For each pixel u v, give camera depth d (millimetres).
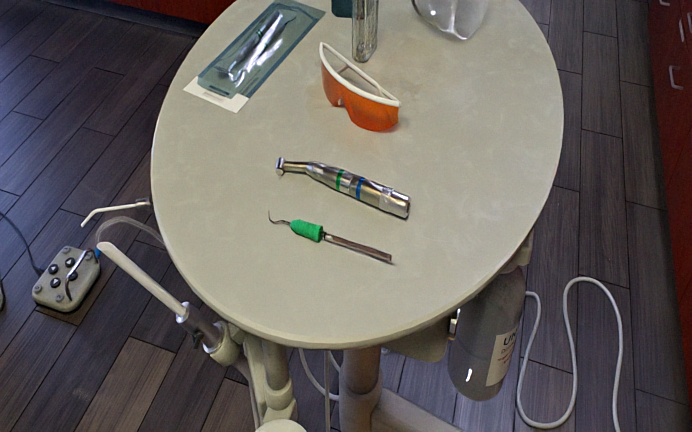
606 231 1859
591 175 2019
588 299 1693
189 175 678
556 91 788
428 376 1531
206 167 686
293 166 674
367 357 1081
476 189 670
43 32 2529
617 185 1990
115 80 2320
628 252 1807
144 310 1646
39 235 1812
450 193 666
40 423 1436
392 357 1565
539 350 1585
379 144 717
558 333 1620
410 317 559
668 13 2131
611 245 1822
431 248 614
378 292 578
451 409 1475
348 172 654
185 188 664
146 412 1458
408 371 1540
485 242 621
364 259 604
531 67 824
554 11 2705
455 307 574
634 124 2197
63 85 2295
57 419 1443
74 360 1545
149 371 1528
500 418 1462
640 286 1725
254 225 631
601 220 1888
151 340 1586
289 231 626
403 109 761
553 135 732
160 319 1628
